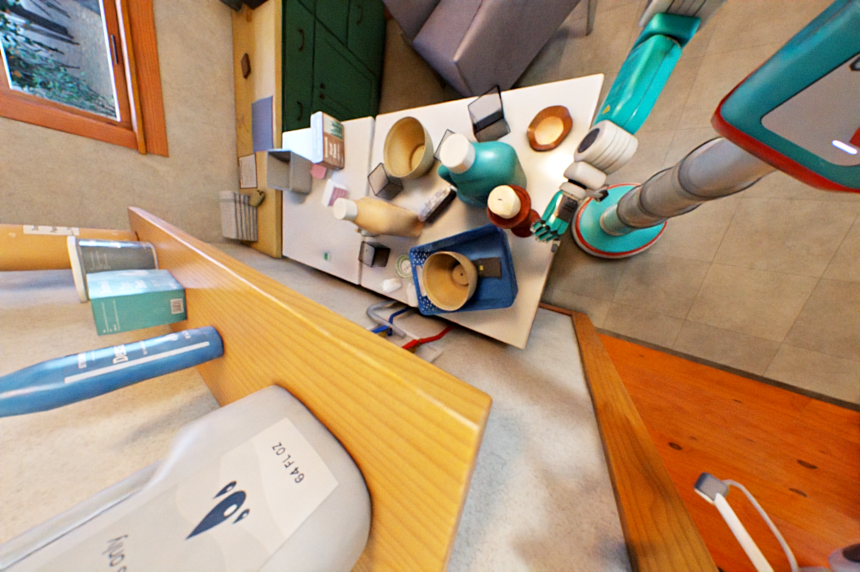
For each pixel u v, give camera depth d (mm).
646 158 1093
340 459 157
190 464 137
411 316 882
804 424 926
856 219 814
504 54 939
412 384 126
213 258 312
